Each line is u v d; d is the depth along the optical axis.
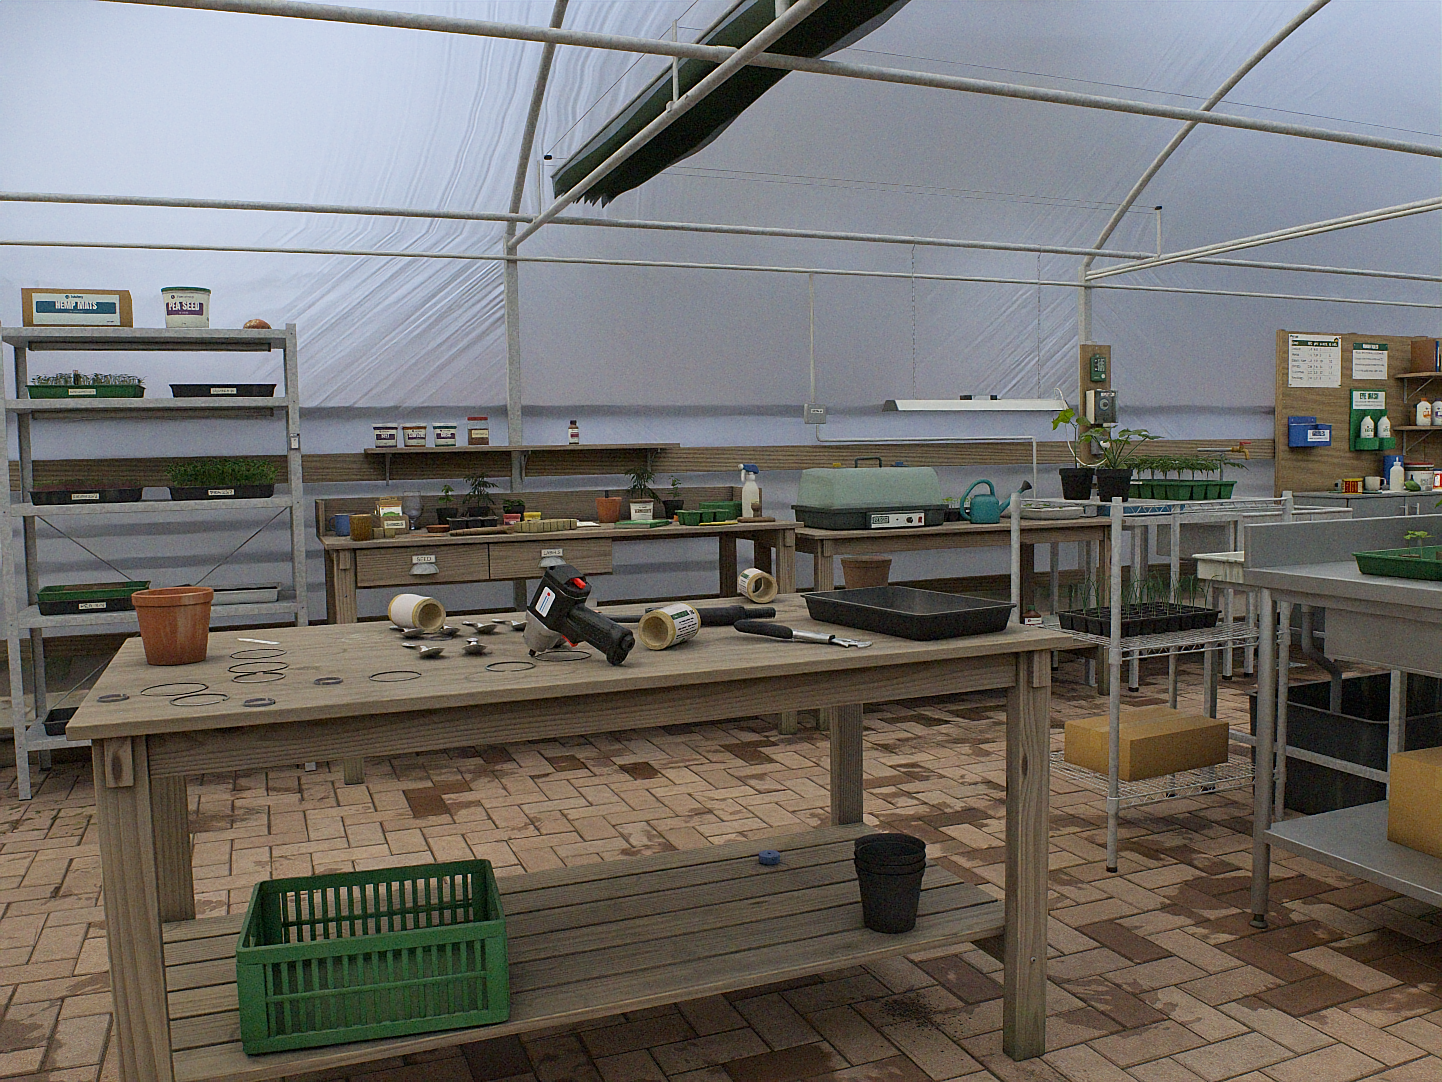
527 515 4.561
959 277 5.636
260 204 4.091
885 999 2.381
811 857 2.522
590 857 3.266
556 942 2.100
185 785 2.207
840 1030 2.254
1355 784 3.297
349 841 3.429
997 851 3.249
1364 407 6.644
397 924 2.188
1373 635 2.391
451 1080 2.088
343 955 1.718
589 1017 1.846
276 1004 1.841
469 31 2.422
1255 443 6.429
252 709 1.563
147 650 1.907
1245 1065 2.071
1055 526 5.029
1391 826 2.534
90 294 3.912
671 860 2.520
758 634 2.070
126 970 1.541
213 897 2.983
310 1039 1.710
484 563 4.137
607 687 1.744
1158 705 5.020
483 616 2.437
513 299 4.859
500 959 1.781
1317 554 2.703
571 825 3.557
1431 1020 2.201
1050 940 2.644
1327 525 2.709
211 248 4.393
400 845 3.384
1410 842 2.486
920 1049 2.172
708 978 1.945
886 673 1.967
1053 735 4.534
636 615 2.235
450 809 3.732
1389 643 2.356
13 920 2.823
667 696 1.822
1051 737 4.507
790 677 1.900
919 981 2.457
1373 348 6.660
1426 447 6.886
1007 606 2.093
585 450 5.000
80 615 3.901
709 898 2.300
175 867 2.203
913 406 5.087
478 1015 1.777
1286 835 2.603
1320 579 2.442
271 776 4.136
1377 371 6.683
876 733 4.643
